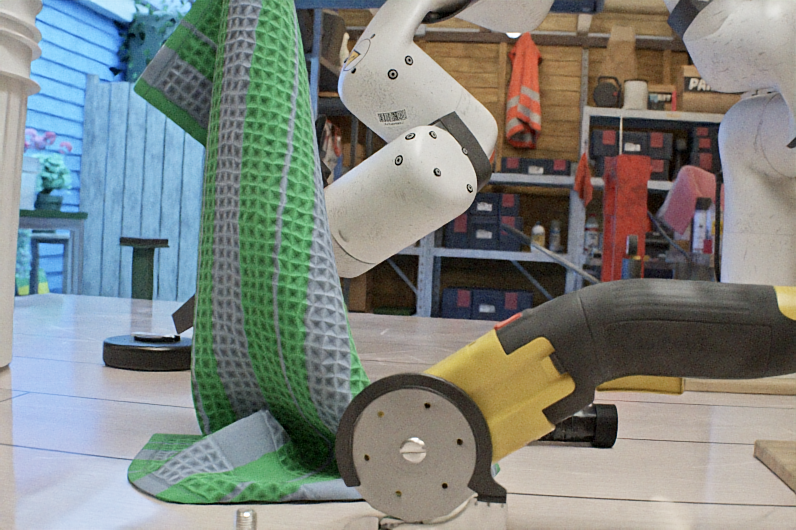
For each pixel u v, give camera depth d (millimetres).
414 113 724
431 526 435
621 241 3082
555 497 529
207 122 619
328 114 5910
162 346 903
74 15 6029
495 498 428
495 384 437
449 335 1383
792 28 878
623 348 424
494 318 5407
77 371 871
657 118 5210
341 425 439
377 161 702
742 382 935
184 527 439
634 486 558
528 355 432
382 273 5966
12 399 713
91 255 6289
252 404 573
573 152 5784
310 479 523
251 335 545
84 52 6224
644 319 422
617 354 425
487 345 436
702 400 887
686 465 616
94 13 6335
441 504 435
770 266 979
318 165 554
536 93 5610
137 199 6231
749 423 773
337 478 528
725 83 969
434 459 435
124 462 551
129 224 6244
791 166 954
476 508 431
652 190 5657
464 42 5843
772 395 930
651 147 5236
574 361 428
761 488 557
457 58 5861
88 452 568
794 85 889
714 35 944
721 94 5172
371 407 438
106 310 1479
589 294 434
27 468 518
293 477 527
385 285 5967
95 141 6261
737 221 1002
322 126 792
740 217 998
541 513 496
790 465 569
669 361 423
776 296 418
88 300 1640
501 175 5338
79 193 6333
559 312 433
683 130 5687
